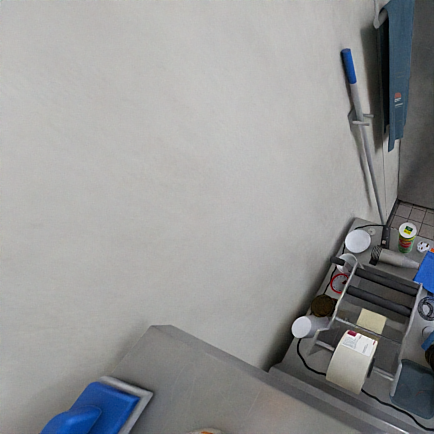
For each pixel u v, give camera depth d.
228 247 0.364
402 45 0.627
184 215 0.282
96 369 0.244
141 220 0.241
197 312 0.346
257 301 0.485
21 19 0.145
